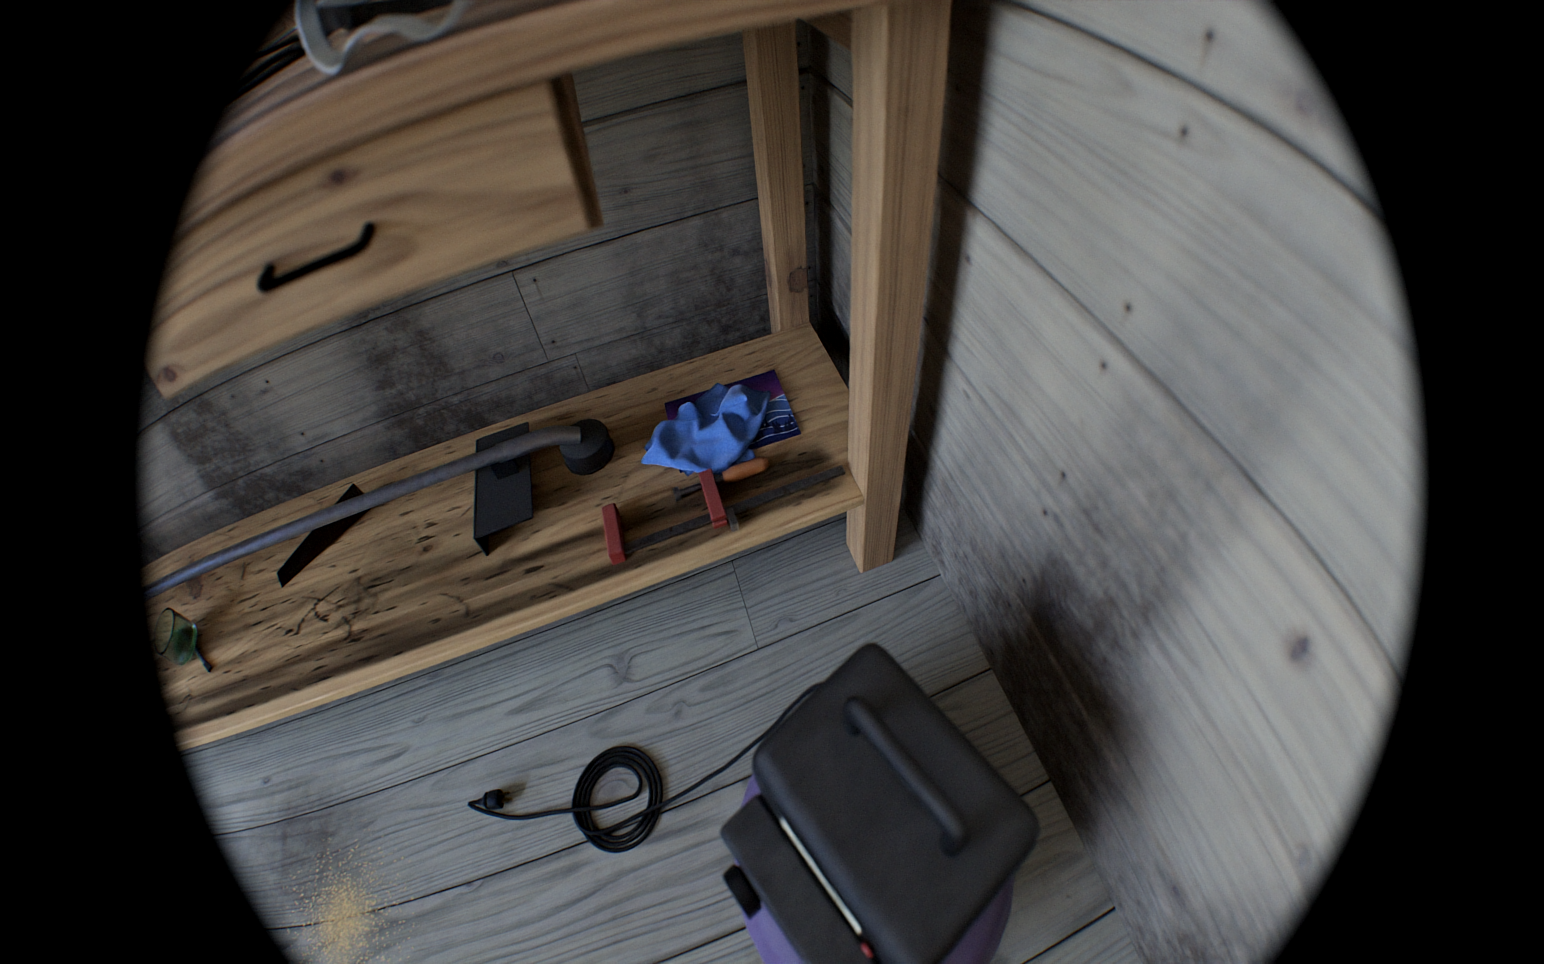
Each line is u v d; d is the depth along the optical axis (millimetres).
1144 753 627
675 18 402
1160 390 491
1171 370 469
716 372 1185
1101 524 614
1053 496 693
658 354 1351
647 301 1252
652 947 790
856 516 1043
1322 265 316
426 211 447
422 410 1224
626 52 407
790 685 1013
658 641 1083
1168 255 438
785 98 939
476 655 1095
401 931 806
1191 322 435
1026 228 603
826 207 1172
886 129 562
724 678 1030
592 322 1239
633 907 824
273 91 414
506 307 1148
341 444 1198
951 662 1012
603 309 1228
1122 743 666
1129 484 556
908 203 627
